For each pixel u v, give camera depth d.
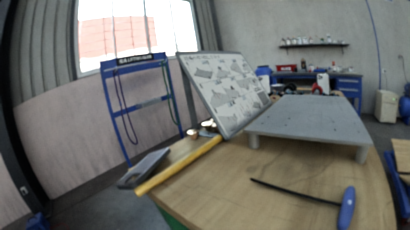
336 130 0.262
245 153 0.369
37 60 0.940
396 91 1.270
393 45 0.991
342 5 1.521
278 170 0.278
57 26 1.053
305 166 0.264
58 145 1.281
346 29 1.727
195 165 0.357
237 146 0.411
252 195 0.233
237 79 0.613
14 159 0.527
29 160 0.867
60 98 1.281
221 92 0.511
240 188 0.256
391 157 0.590
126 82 2.063
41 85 1.084
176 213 0.225
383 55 1.297
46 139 1.128
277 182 0.247
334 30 1.928
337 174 0.208
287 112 0.438
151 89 2.422
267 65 2.967
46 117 1.125
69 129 1.422
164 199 0.255
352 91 1.708
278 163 0.300
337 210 0.141
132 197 1.320
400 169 0.410
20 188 0.527
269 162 0.312
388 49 1.140
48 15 0.834
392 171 0.494
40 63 0.997
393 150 0.594
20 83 0.765
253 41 3.237
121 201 1.255
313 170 0.245
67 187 1.333
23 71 0.765
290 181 0.239
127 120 2.139
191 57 0.490
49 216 0.772
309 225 0.143
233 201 0.229
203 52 0.547
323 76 0.660
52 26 0.979
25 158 0.806
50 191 1.086
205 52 0.555
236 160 0.347
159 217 1.064
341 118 0.310
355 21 1.490
